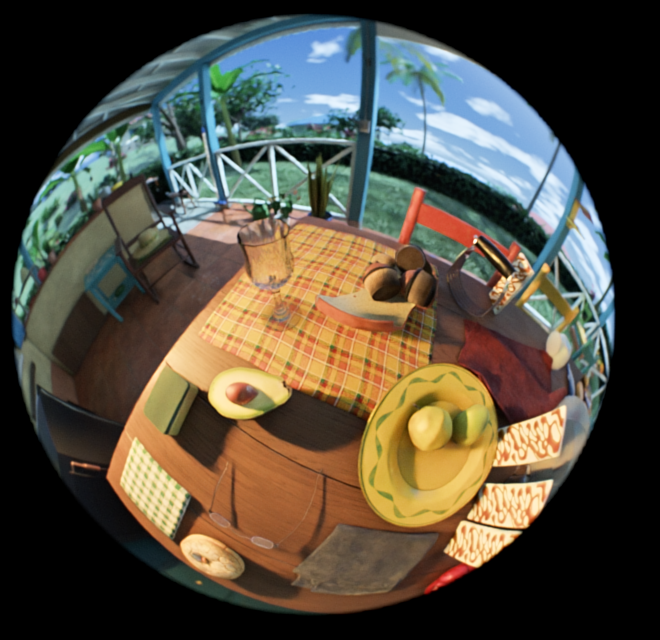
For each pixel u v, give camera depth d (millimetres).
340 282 360
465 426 157
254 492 159
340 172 3506
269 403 201
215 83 1520
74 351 751
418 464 170
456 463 158
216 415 219
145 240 967
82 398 643
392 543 90
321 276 369
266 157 4938
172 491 127
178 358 266
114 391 800
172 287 1396
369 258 405
